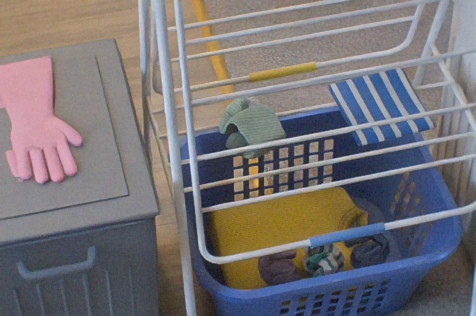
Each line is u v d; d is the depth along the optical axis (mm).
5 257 1926
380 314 2449
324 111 2498
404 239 2533
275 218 2504
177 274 2528
